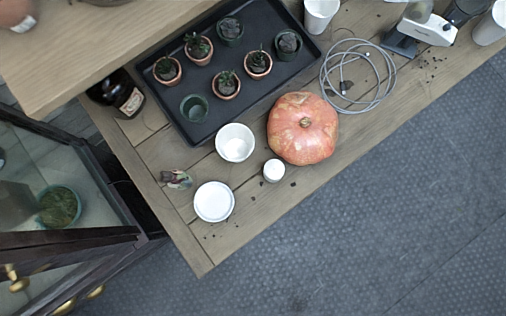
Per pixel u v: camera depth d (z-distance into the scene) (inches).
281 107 33.15
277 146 32.96
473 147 71.42
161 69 35.12
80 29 20.42
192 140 36.02
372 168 70.67
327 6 36.53
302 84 37.20
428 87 37.17
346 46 37.94
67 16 20.56
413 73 37.43
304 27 38.30
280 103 33.32
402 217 69.03
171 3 20.71
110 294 66.55
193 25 36.61
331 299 66.44
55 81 19.88
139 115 36.60
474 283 66.93
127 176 56.92
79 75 19.94
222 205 34.56
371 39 38.08
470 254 67.84
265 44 37.82
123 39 20.32
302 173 35.61
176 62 34.95
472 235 68.45
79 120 43.10
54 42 20.28
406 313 66.01
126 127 36.39
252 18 38.33
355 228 68.67
